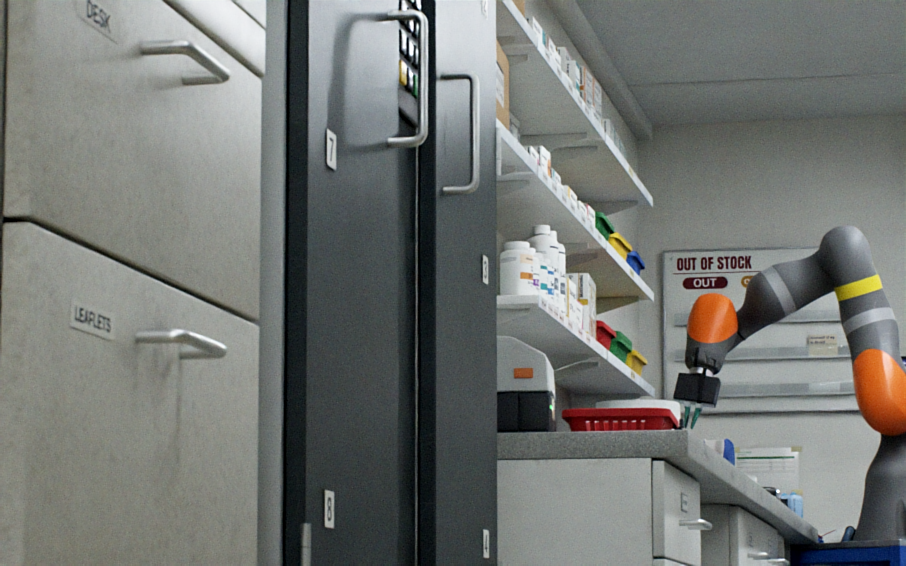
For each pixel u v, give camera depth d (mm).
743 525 4991
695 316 6656
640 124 8191
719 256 8325
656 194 8417
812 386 8193
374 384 2434
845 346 8182
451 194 2782
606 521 3733
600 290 6744
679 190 8403
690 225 8381
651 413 4182
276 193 2202
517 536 3757
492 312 3050
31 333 1540
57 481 1577
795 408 8210
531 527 3754
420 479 2703
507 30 5004
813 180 8318
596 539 3732
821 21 7058
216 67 1811
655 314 8365
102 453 1660
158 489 1772
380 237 2476
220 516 1916
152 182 1778
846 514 8155
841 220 8282
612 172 6487
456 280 2839
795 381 8222
